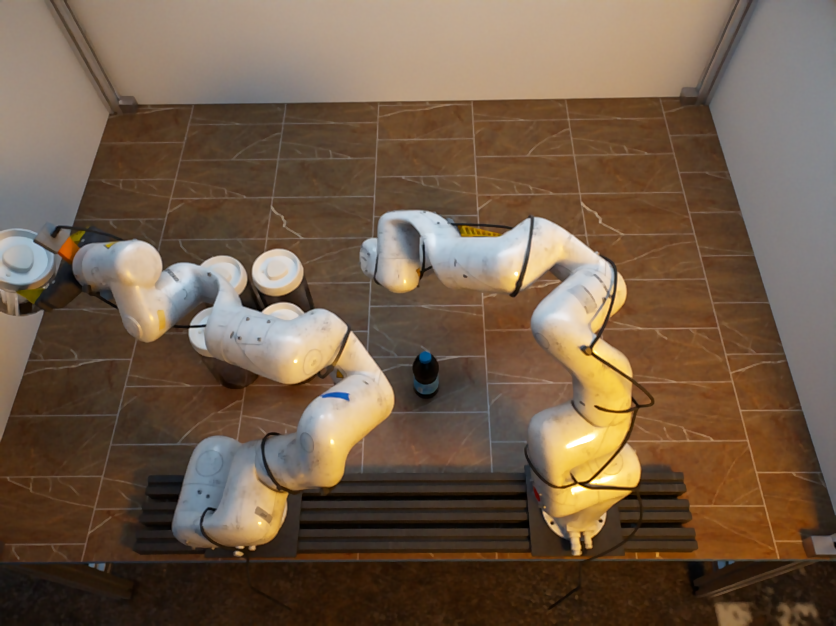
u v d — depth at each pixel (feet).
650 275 5.353
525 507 4.319
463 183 5.877
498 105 6.356
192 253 5.549
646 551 4.252
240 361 2.999
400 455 4.641
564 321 2.881
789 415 4.737
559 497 3.286
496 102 6.377
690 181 5.837
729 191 5.772
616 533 4.204
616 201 5.741
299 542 4.232
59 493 4.555
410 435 4.713
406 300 5.278
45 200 5.324
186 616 6.318
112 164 6.066
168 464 4.642
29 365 5.052
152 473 4.612
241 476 3.185
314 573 6.487
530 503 4.308
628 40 5.816
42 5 5.323
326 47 5.875
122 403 4.880
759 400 4.798
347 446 2.864
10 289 3.710
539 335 2.954
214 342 3.031
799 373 4.787
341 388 3.005
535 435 3.204
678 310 5.185
